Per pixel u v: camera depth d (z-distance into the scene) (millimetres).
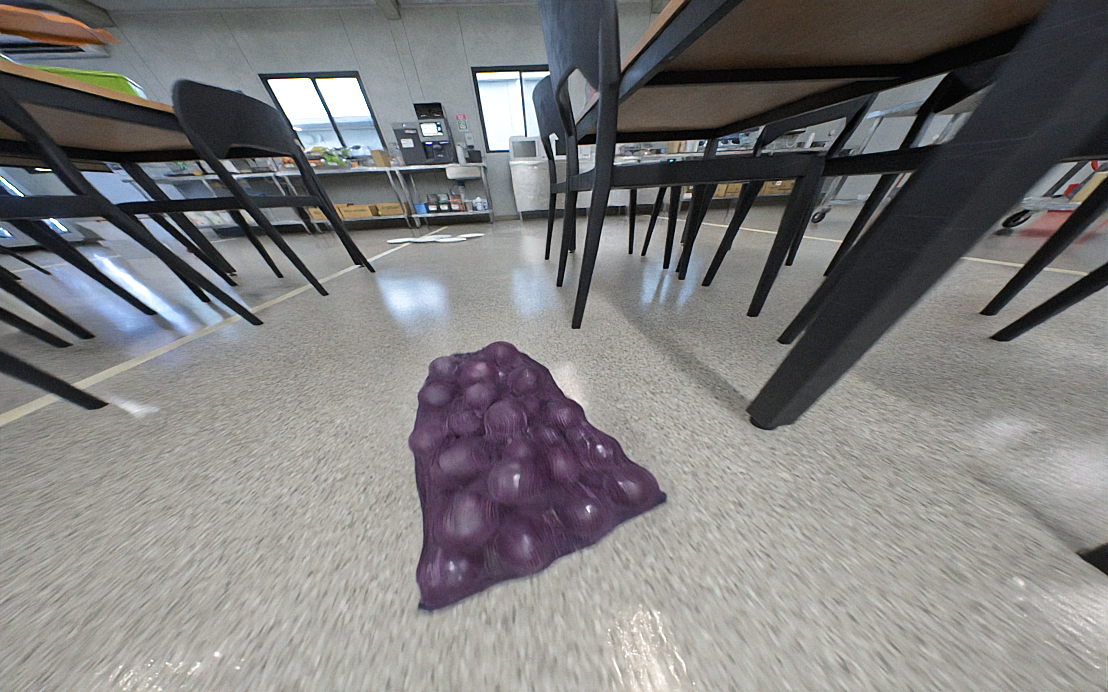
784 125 1198
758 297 754
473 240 2611
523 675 221
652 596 261
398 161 3953
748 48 613
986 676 210
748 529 307
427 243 2575
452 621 252
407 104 3643
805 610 247
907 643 227
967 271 1083
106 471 420
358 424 484
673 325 777
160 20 3020
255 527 335
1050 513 307
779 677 214
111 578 294
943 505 320
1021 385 493
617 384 551
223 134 867
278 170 3748
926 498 328
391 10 2991
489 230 3373
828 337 306
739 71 719
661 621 245
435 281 1331
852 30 562
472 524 241
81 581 293
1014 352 584
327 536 322
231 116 875
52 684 229
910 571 268
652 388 534
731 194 4310
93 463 435
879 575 266
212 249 1578
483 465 287
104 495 383
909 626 235
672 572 276
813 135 4163
